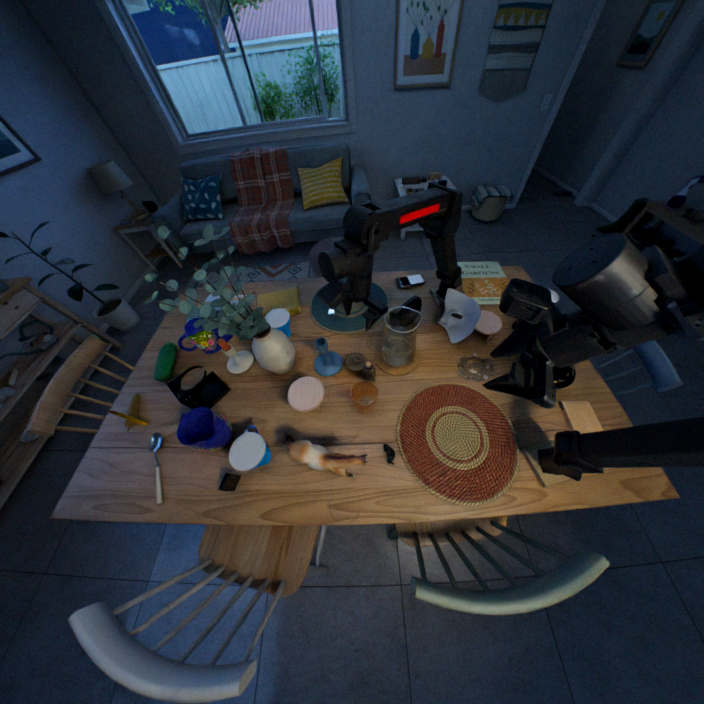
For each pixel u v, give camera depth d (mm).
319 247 1966
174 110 2046
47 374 1482
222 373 755
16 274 1410
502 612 364
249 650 413
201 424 607
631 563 896
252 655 823
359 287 506
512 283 260
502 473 529
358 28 1621
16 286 1207
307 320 870
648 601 823
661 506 1000
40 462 1311
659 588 841
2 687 774
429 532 699
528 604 366
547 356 262
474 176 2529
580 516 1012
